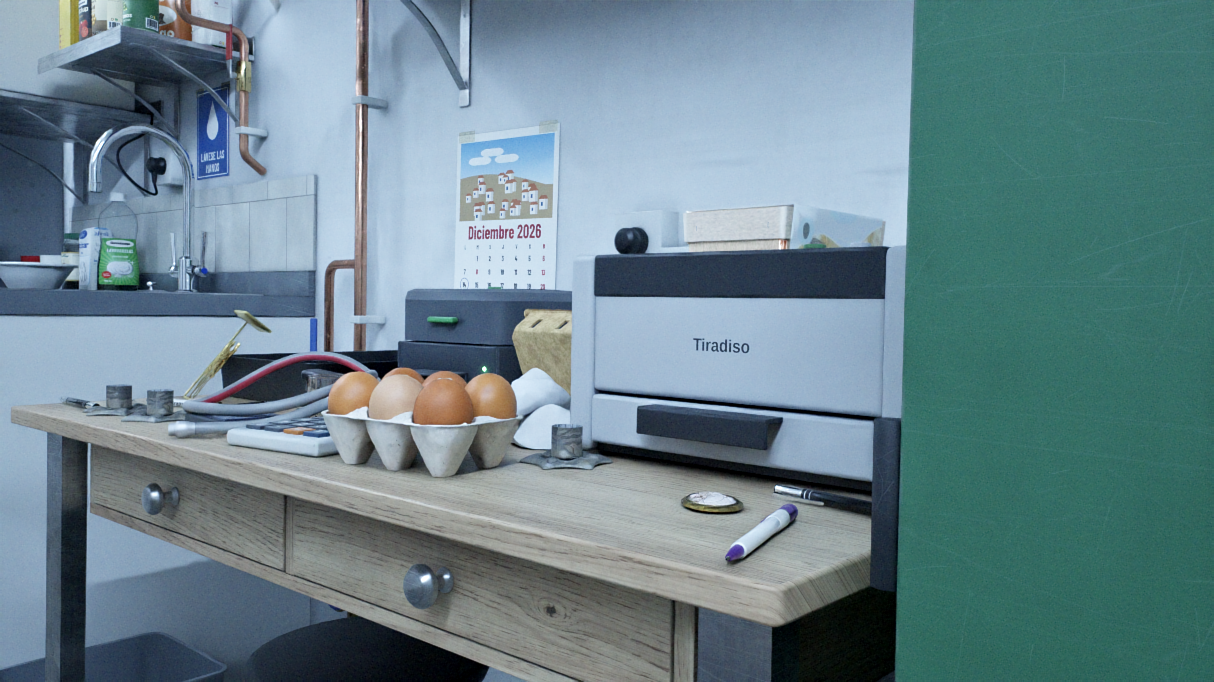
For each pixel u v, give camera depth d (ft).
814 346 2.456
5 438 4.971
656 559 1.773
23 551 5.052
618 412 2.873
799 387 2.487
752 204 4.032
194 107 7.321
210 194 7.125
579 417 2.988
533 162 4.891
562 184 4.766
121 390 3.836
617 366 2.899
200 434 3.207
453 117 5.315
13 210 8.738
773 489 2.472
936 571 1.420
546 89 4.833
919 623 1.438
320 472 2.598
